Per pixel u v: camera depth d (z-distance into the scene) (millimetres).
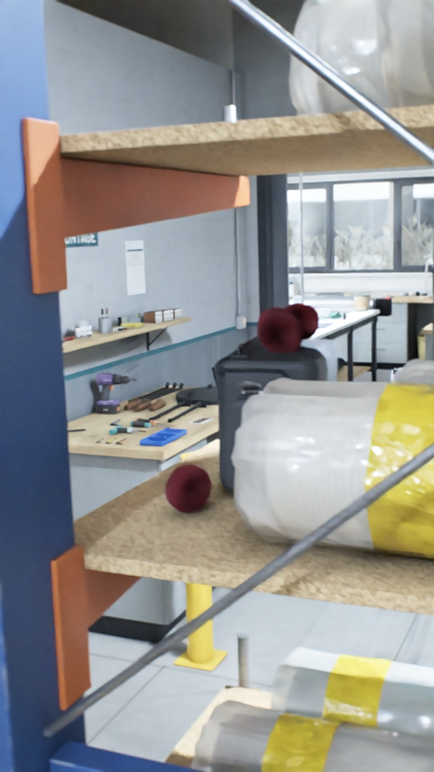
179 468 1124
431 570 927
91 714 3477
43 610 943
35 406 915
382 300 10246
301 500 928
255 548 1006
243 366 1194
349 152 1040
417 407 908
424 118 786
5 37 847
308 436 930
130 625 4097
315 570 936
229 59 6466
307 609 4369
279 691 1360
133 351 5121
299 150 991
